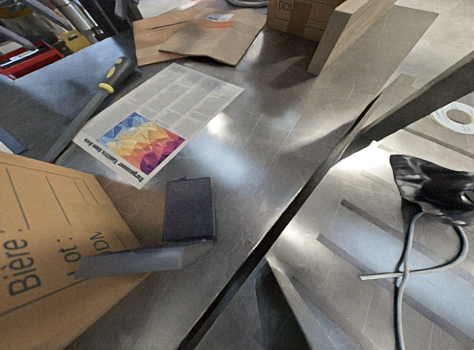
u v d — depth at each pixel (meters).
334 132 0.237
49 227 0.116
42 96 0.306
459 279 0.288
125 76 0.306
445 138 0.422
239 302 0.265
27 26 1.242
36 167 0.153
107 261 0.083
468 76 0.220
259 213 0.189
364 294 0.284
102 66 0.343
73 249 0.117
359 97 0.267
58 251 0.108
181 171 0.219
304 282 0.296
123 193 0.208
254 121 0.254
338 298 0.284
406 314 0.270
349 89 0.277
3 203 0.106
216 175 0.214
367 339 0.258
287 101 0.270
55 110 0.286
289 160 0.219
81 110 0.283
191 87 0.298
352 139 0.400
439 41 1.625
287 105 0.266
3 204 0.105
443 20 1.803
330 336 0.262
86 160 0.234
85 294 0.100
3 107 0.297
